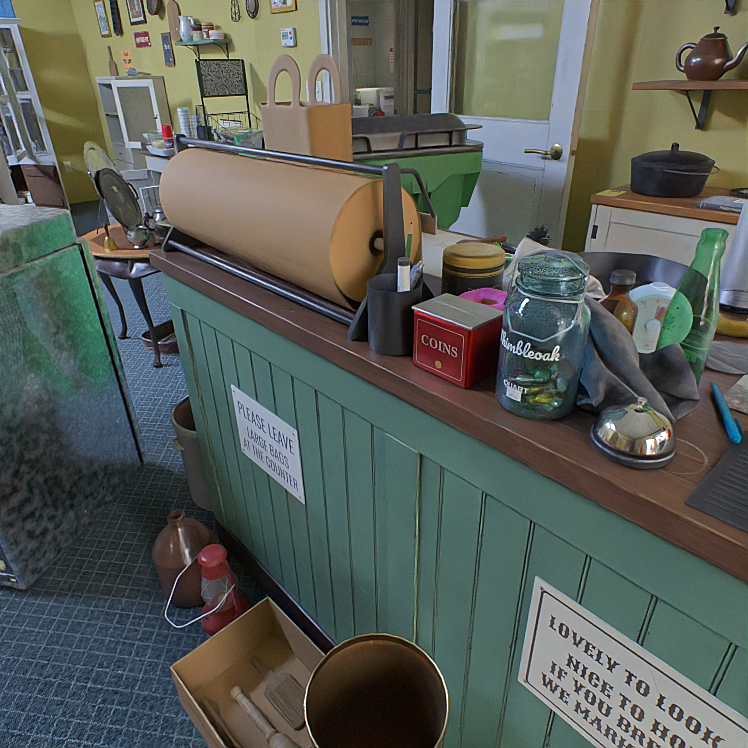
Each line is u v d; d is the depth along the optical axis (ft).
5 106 18.249
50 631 4.941
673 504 1.723
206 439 4.993
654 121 7.018
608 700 2.269
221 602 4.482
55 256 5.149
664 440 1.843
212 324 3.983
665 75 6.763
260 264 3.431
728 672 1.821
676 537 1.716
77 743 4.115
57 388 5.323
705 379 2.390
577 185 8.037
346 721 3.335
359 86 24.262
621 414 1.903
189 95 15.468
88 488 5.872
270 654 4.672
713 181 6.763
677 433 2.049
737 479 1.804
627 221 6.411
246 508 4.878
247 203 3.182
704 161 6.103
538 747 2.775
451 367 2.370
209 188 3.491
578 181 8.006
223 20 13.086
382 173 2.628
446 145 6.456
